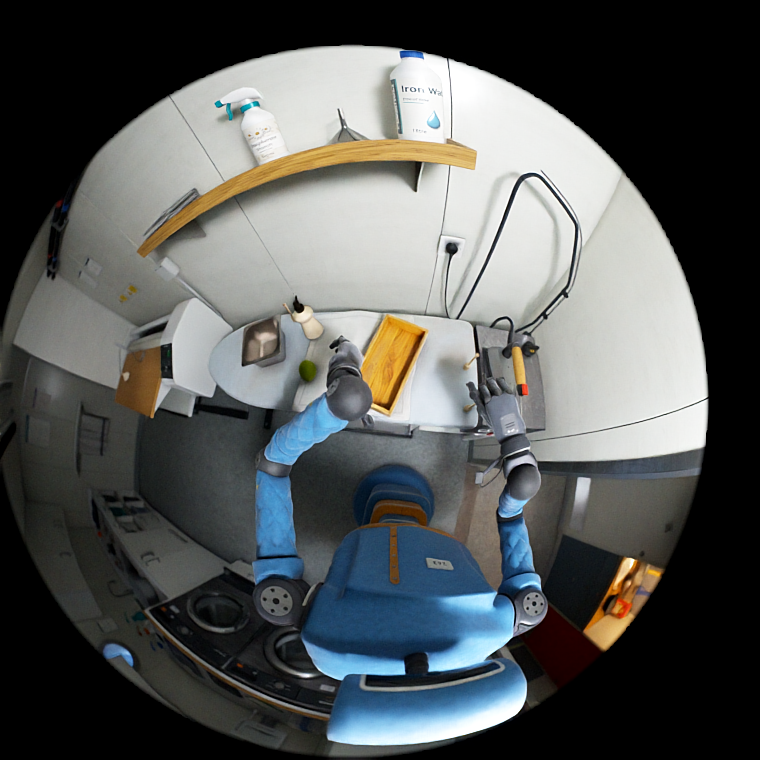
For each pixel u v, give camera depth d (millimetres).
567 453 405
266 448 437
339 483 1459
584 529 650
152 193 186
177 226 252
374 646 152
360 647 154
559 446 453
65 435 684
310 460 1535
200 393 902
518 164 124
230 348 799
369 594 245
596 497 649
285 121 126
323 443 1549
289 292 831
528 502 1139
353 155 163
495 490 1235
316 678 344
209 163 189
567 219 177
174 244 452
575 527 758
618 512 370
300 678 325
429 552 400
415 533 497
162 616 349
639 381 129
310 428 343
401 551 408
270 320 674
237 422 1724
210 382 965
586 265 235
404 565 345
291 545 335
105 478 1260
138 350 889
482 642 117
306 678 328
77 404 904
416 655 129
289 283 770
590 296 265
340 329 718
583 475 322
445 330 652
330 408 305
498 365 545
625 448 166
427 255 543
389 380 632
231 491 1583
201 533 1530
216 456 1688
